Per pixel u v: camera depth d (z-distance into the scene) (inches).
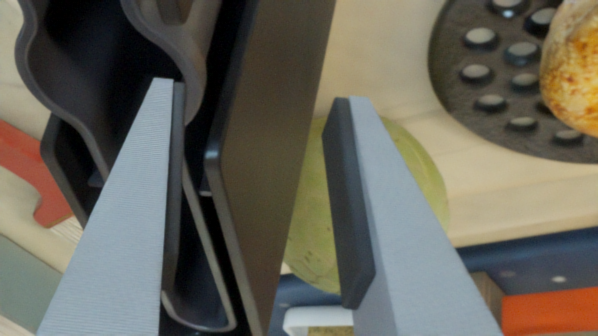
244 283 8.48
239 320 10.76
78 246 3.42
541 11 13.74
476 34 14.58
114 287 3.27
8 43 19.70
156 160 3.85
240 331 10.62
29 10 5.90
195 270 10.86
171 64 9.19
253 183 8.06
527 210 18.82
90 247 3.42
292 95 9.72
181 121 4.12
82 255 3.38
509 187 18.19
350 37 15.47
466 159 17.74
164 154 3.88
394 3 14.45
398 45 15.32
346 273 3.72
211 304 10.67
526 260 21.90
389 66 15.88
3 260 29.62
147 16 5.68
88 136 7.18
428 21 14.61
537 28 13.81
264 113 8.20
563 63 12.80
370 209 3.69
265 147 8.45
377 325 3.42
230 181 7.09
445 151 17.70
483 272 22.92
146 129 4.02
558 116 13.84
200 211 7.82
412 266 3.42
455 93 15.62
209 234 8.21
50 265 31.16
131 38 7.87
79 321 3.13
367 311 3.59
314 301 27.66
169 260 3.57
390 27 14.97
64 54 7.08
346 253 3.75
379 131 4.08
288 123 9.66
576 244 20.80
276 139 9.01
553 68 13.06
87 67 7.24
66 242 28.91
